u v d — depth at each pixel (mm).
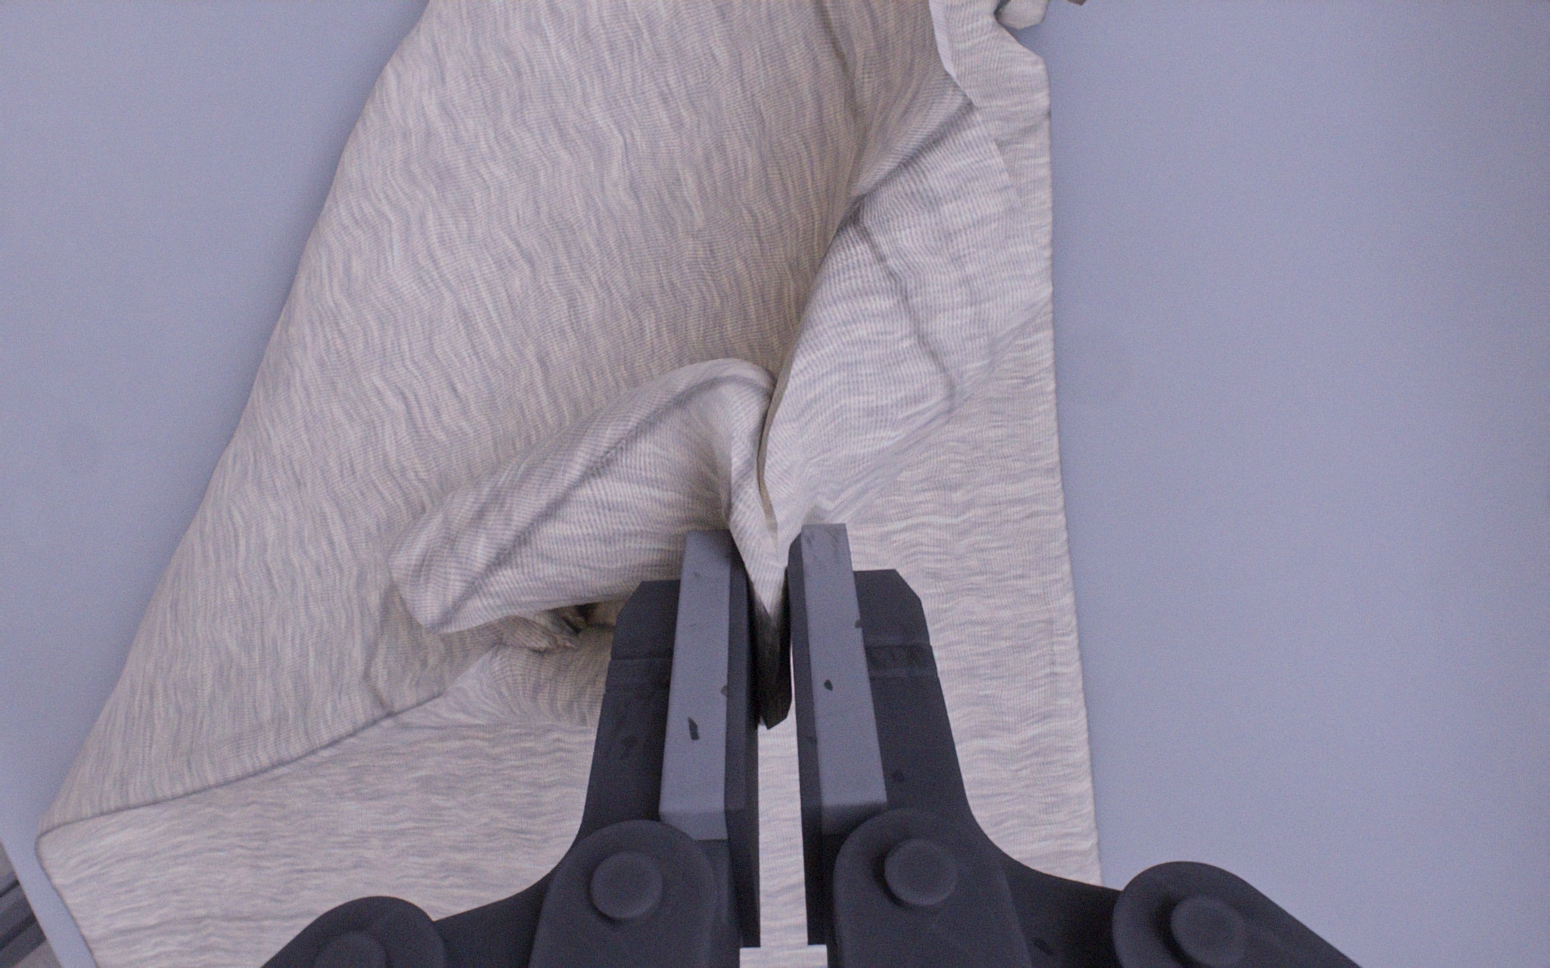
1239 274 148
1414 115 141
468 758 165
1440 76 140
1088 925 61
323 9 151
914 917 58
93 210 160
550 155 138
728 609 85
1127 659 159
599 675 125
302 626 137
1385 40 140
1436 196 143
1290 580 155
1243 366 150
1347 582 154
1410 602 154
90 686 175
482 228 138
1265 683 158
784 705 96
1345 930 164
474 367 141
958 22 133
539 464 107
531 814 164
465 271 139
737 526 88
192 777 133
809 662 79
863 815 67
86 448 167
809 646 80
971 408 148
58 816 142
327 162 155
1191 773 161
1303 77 142
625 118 137
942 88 100
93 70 156
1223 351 150
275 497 144
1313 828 161
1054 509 151
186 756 135
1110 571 157
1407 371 148
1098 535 156
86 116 157
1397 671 156
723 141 135
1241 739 160
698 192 138
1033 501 151
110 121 157
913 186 97
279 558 142
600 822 71
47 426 167
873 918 58
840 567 89
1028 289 99
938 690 80
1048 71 145
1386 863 161
